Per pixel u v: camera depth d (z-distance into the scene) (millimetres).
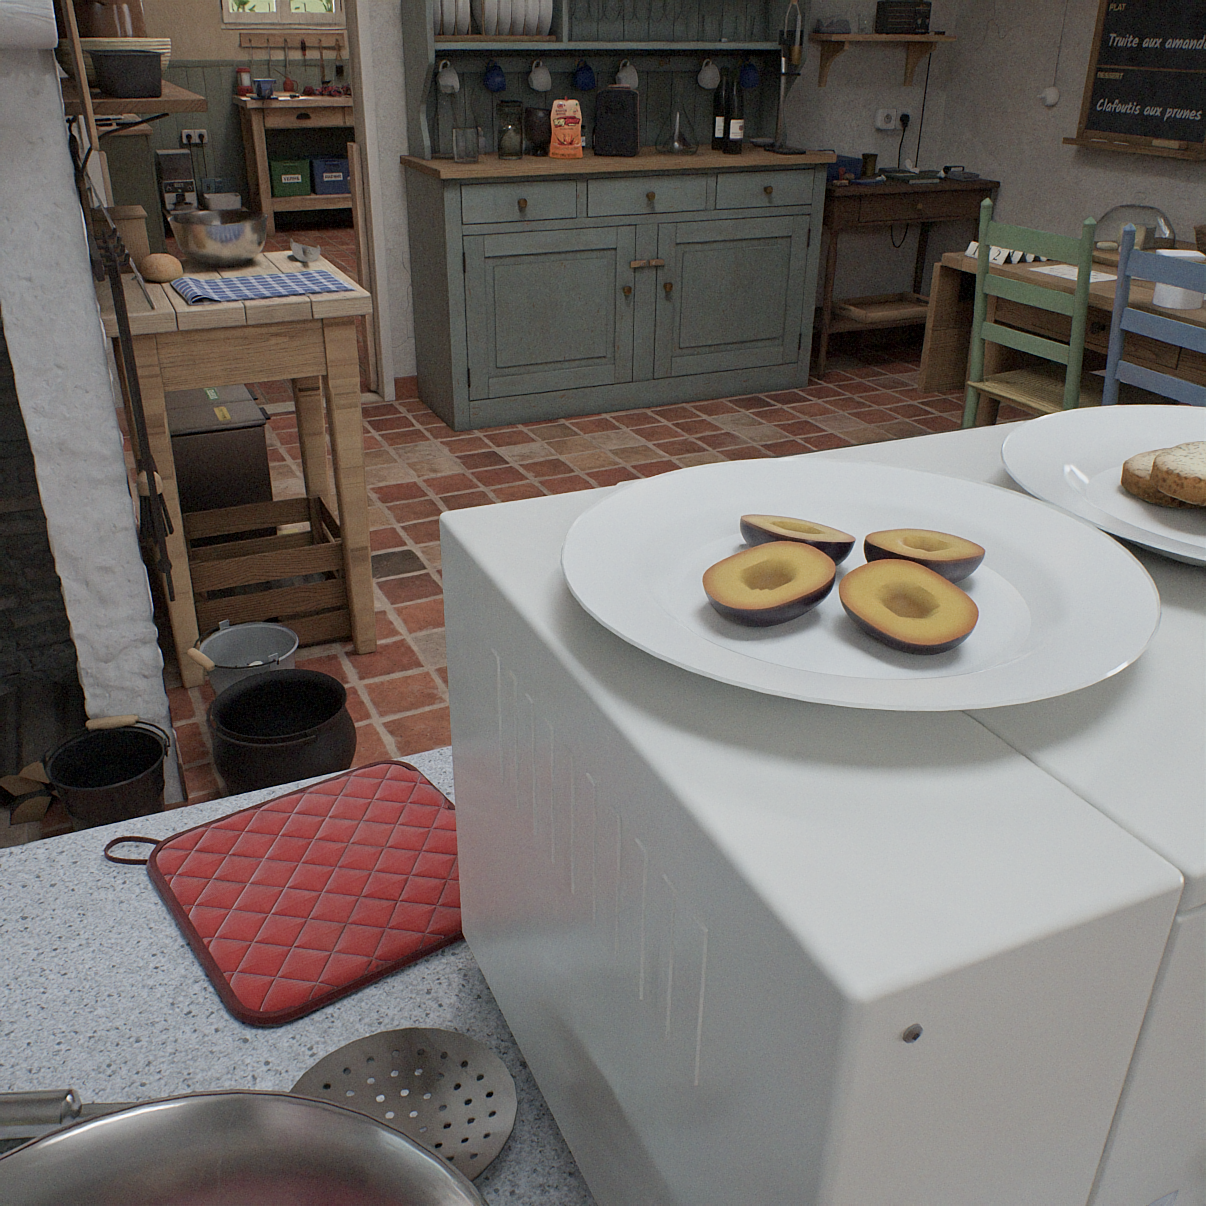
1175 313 2782
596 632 437
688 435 4316
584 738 413
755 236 4491
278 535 3018
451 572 538
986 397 3527
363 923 671
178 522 2492
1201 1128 388
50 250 1798
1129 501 547
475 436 4285
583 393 4470
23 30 1523
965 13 4952
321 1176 440
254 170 8297
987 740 373
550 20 4048
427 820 757
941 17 4980
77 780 2097
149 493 2196
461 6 3929
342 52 8320
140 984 640
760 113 4767
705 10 4509
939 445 632
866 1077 291
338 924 670
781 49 4359
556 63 4346
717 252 4457
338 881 703
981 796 346
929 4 4795
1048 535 475
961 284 3541
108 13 2580
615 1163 469
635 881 389
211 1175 443
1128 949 318
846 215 4689
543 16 4063
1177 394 2756
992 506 501
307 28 8344
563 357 4375
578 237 4201
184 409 3097
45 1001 628
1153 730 379
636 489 509
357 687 2682
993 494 509
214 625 2703
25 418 1883
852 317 5057
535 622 445
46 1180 420
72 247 1808
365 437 4261
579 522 475
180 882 701
